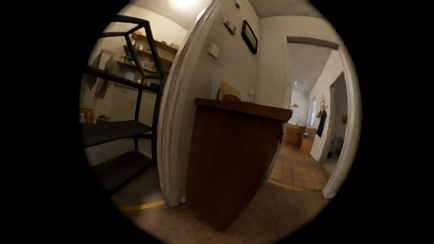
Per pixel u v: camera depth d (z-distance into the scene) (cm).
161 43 123.1
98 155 26.4
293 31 69.1
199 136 40.7
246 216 36.8
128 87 87.7
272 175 98.2
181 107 38.1
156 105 74.0
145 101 116.3
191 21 139.9
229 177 28.0
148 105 121.5
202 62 43.5
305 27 53.0
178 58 35.4
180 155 42.4
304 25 52.9
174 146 37.6
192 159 42.5
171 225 19.3
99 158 25.2
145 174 55.0
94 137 14.5
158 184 51.9
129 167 44.9
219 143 33.0
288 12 59.8
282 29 80.5
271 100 93.9
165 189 36.6
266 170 21.5
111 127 35.5
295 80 290.6
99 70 12.3
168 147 35.3
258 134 24.6
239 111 27.4
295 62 192.3
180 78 35.1
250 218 34.3
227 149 30.5
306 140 210.3
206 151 36.7
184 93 38.0
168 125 34.8
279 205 42.4
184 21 137.8
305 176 79.7
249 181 23.2
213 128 35.8
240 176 25.5
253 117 26.3
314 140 185.6
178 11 102.0
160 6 72.0
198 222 28.6
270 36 95.0
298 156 170.2
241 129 28.3
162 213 26.0
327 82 123.5
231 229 24.9
